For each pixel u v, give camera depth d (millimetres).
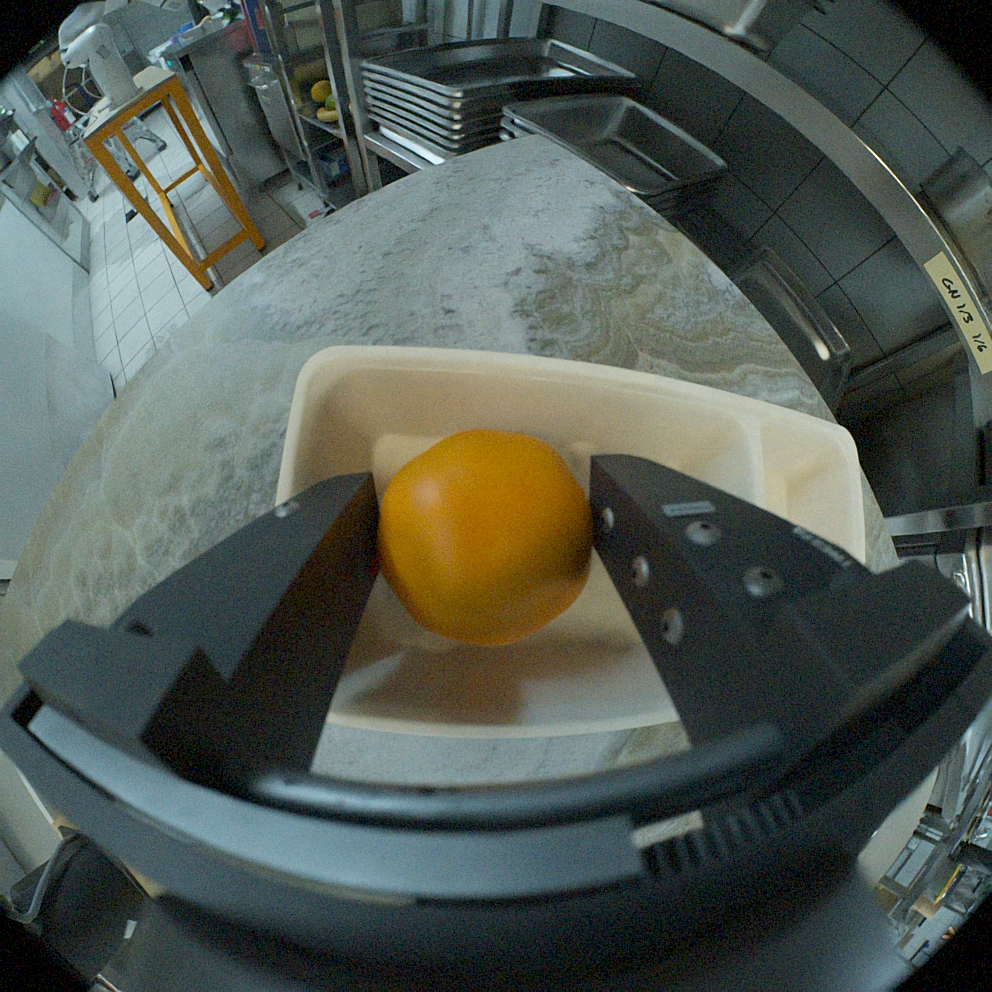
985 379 87
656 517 61
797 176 353
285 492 87
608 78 365
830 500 118
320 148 824
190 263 881
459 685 98
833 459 116
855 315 450
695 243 527
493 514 77
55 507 109
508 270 146
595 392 104
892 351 411
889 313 372
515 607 77
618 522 78
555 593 79
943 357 297
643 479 78
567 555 80
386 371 99
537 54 449
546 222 153
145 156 1212
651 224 161
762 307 518
